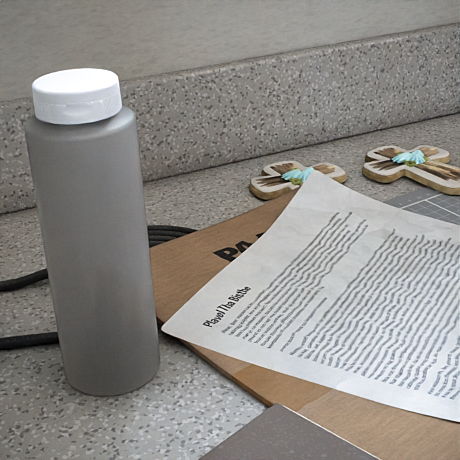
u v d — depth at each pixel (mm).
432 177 682
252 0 721
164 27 696
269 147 765
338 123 789
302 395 446
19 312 542
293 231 606
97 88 391
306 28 756
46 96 390
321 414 431
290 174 695
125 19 678
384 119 811
